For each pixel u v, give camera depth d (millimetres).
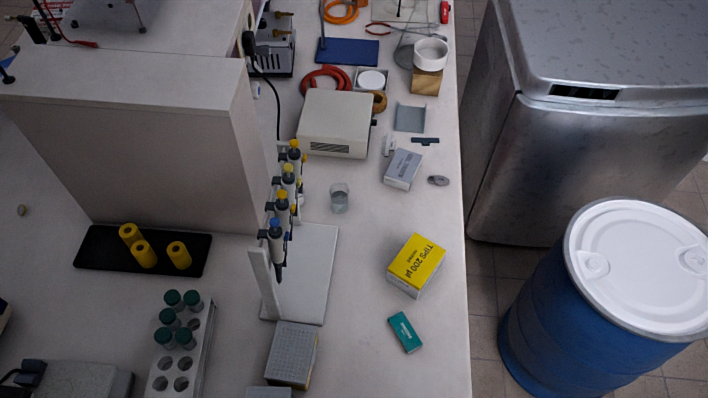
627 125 1615
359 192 1379
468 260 2276
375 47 1709
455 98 1589
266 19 1570
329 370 1105
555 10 1730
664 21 1697
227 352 1126
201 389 1079
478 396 1941
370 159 1445
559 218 2073
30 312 1177
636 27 1679
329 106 1437
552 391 1881
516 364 1954
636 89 1530
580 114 1590
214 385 1085
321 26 1626
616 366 1496
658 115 1581
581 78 1538
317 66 1670
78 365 988
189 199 1183
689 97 1562
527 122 1654
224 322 1166
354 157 1427
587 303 1399
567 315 1484
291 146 981
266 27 1547
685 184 2528
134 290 1210
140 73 976
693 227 1501
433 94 1587
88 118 977
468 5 3366
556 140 1698
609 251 1453
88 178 1148
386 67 1670
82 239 1289
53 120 991
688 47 1622
